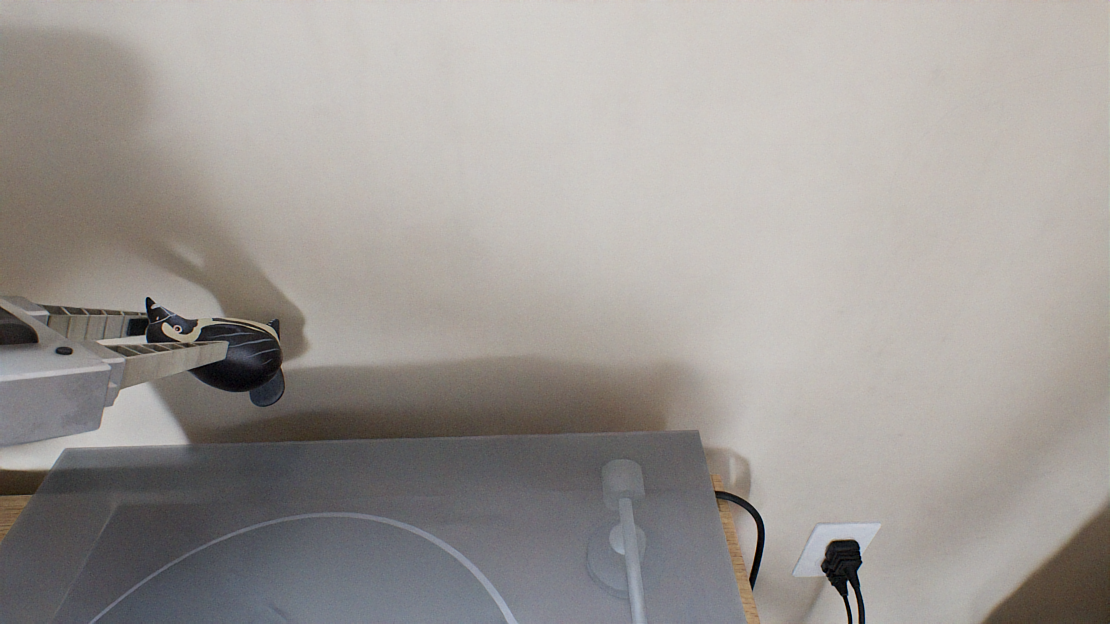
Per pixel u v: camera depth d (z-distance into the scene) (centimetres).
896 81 35.2
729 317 46.7
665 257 42.8
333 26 32.2
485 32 32.7
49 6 31.1
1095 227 42.4
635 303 45.5
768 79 34.9
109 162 36.8
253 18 31.8
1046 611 84.7
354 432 54.2
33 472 56.4
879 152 38.1
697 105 35.7
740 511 65.0
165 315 36.3
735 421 55.0
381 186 38.4
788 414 54.6
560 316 46.1
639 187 39.1
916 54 34.2
